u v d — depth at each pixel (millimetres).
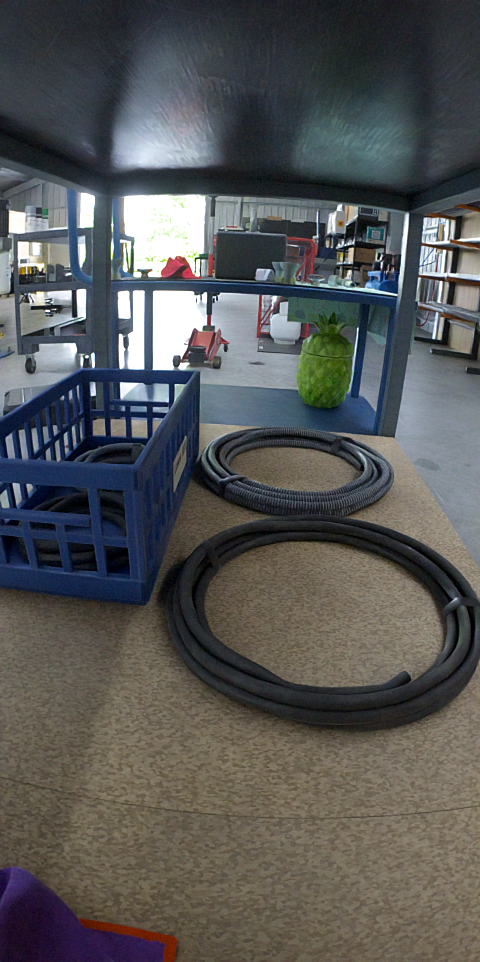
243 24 260
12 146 539
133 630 554
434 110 402
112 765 383
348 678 500
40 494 784
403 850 311
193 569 606
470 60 261
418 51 270
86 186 852
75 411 932
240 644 545
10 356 3262
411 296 1077
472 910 249
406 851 310
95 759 387
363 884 285
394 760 400
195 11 238
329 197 978
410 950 226
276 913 264
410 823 335
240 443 1080
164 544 674
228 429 1222
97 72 348
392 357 1160
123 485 509
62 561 564
